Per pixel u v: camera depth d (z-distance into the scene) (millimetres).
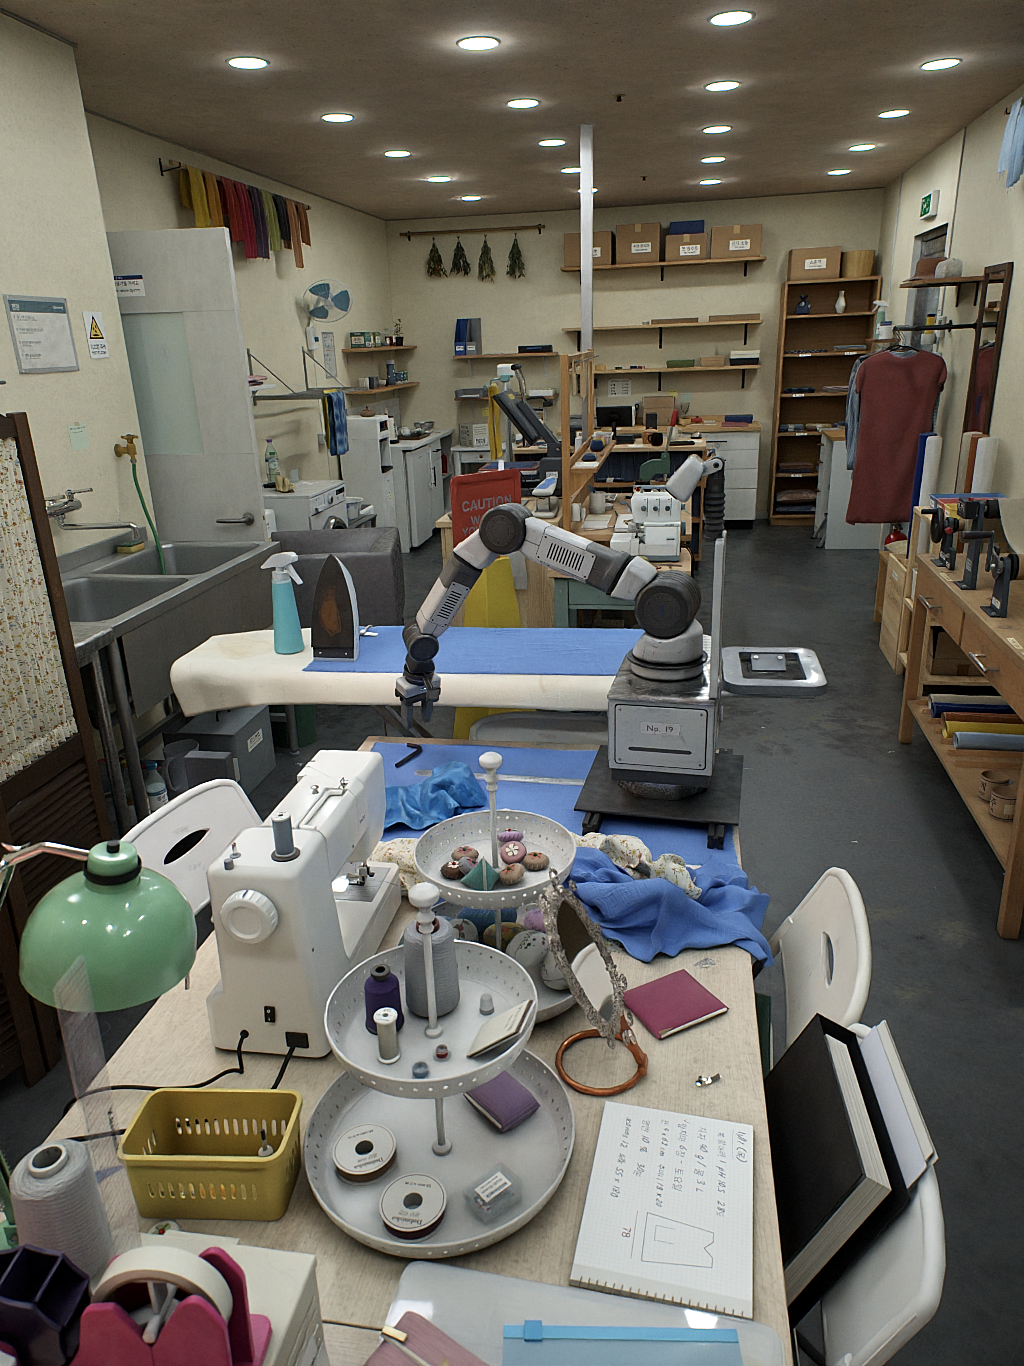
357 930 1476
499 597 2920
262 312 6183
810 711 4406
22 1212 765
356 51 3613
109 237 3780
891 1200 1083
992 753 3428
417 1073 1039
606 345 8615
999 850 2827
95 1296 679
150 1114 1146
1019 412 4454
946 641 4387
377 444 7426
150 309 3849
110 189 4573
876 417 5619
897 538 6255
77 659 2587
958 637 3215
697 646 1902
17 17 3170
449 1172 1135
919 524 4558
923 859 3167
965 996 2526
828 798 3592
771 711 4422
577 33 3493
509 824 1537
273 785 3861
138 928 852
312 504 5580
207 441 3996
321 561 4562
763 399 8539
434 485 8488
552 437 5122
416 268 8680
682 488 1682
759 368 8459
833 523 7507
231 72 3845
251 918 1226
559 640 2572
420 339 8882
